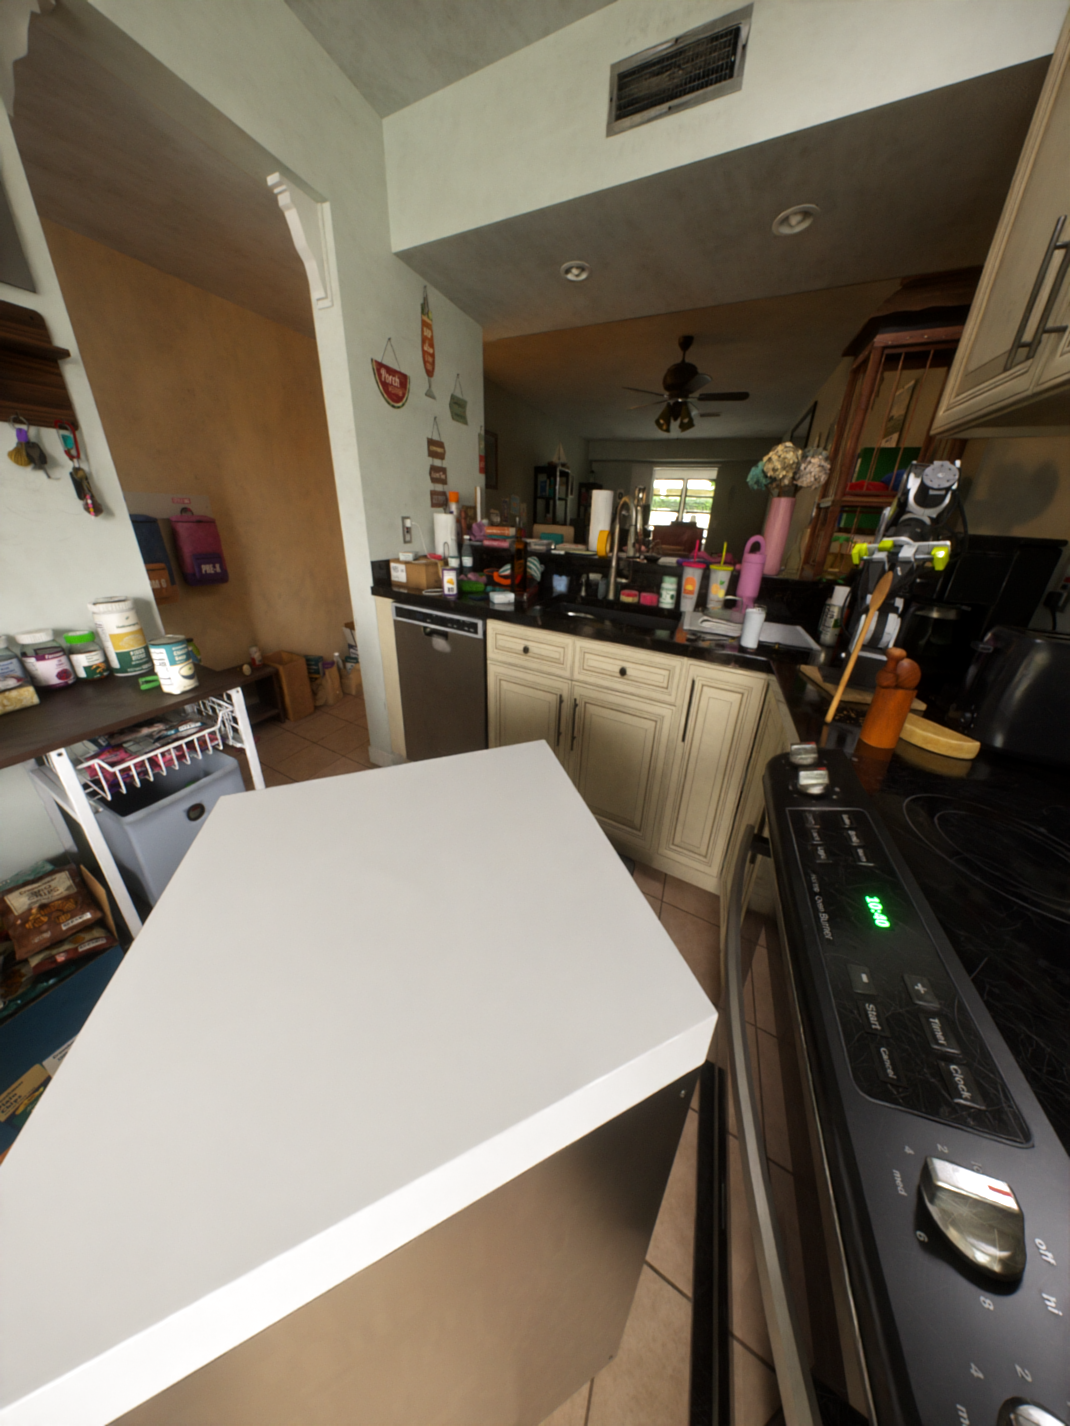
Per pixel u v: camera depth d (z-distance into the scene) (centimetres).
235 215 157.3
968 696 79.9
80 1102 30.8
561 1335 54.4
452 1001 38.4
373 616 201.7
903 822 55.2
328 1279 27.8
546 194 142.2
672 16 115.2
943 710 92.9
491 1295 40.2
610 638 143.5
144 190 146.9
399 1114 31.1
